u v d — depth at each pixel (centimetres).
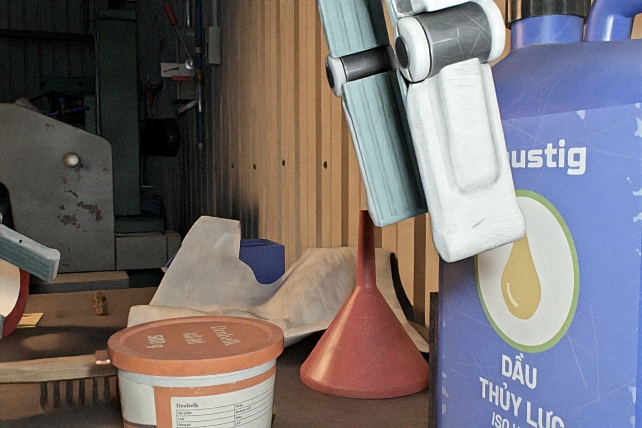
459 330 36.2
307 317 75.8
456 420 36.7
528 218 30.2
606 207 25.6
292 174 129.3
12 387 54.5
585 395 27.0
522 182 30.6
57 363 49.5
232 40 177.6
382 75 24.3
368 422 46.7
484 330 33.9
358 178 97.8
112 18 242.1
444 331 37.7
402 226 84.4
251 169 162.8
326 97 109.8
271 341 38.2
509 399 32.0
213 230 88.6
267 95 145.3
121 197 247.5
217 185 203.8
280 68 137.7
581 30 35.4
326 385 52.7
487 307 33.6
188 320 44.1
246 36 162.4
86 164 128.5
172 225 317.0
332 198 108.5
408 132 24.8
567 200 27.7
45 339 70.2
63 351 65.5
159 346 37.7
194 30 213.6
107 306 87.4
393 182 24.9
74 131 127.3
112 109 244.1
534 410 30.2
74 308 86.2
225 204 192.9
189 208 261.2
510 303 31.7
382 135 24.6
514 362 31.5
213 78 207.4
